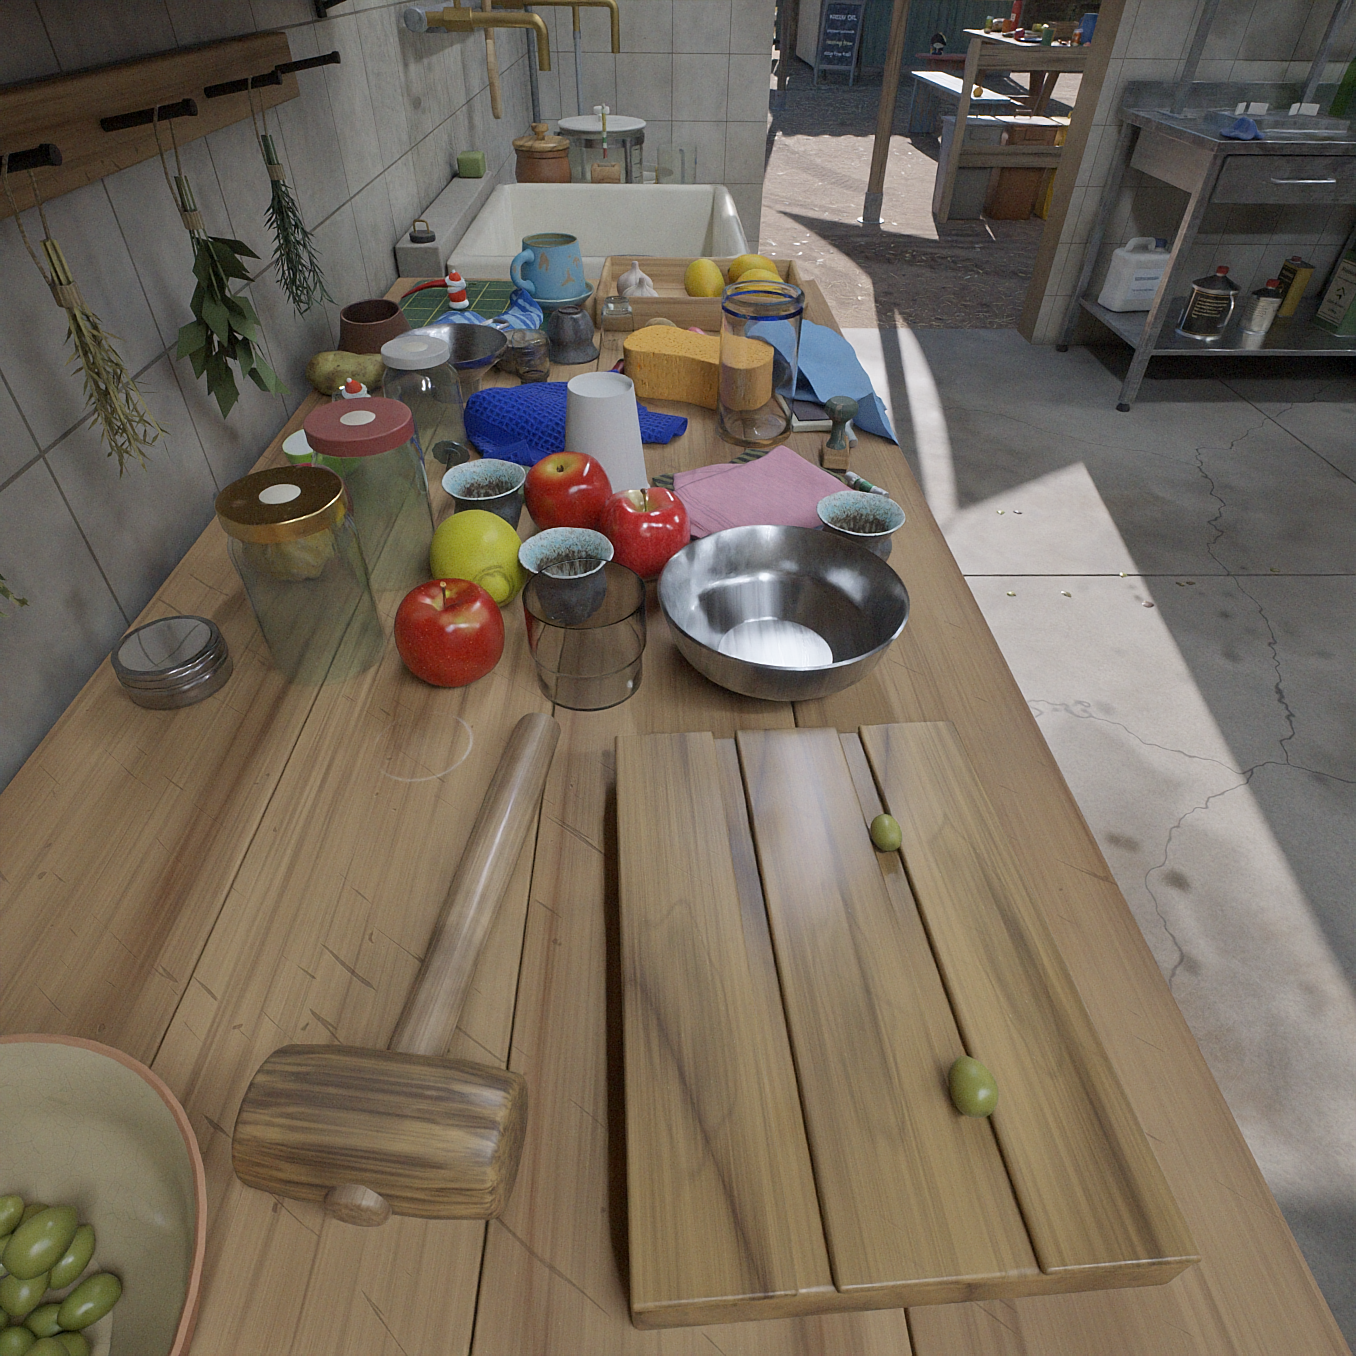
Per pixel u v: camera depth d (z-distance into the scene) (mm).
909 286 4270
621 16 2898
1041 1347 331
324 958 455
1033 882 497
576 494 716
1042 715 1869
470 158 1777
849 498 733
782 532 676
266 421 939
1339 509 2585
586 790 548
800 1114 368
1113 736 1821
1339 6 2729
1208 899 1509
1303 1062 1287
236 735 583
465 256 1419
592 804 539
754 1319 332
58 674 610
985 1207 337
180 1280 322
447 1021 395
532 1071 411
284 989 441
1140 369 3019
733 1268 320
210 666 602
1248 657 2032
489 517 674
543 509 723
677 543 691
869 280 4343
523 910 479
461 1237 357
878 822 472
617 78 3010
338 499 561
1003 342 3667
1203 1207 369
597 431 768
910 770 517
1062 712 1877
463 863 466
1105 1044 424
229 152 860
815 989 407
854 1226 331
